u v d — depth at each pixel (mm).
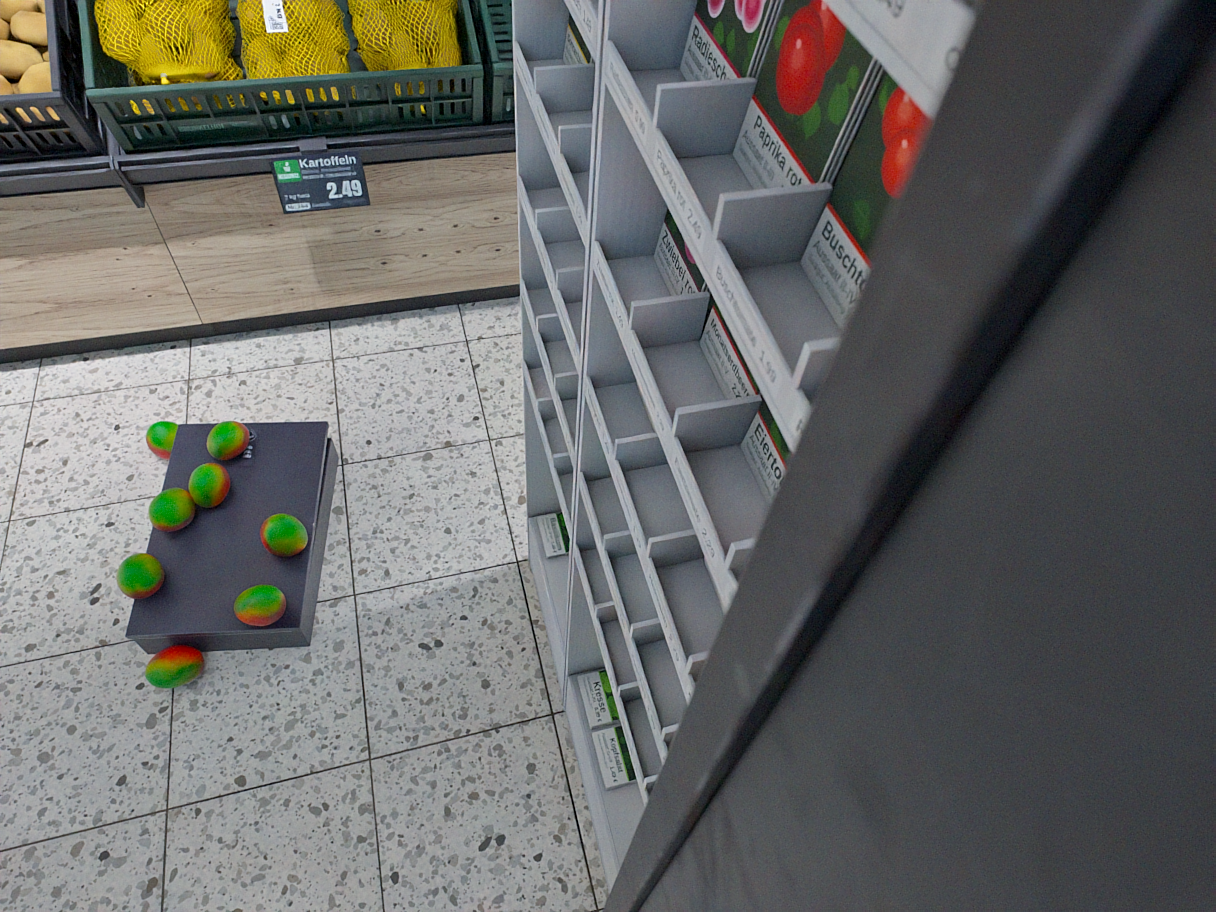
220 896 1151
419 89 1406
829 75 342
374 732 1306
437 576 1485
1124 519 76
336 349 1810
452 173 1585
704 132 416
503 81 1383
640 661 681
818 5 345
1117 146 68
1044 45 68
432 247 1710
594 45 486
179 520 1344
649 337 529
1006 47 72
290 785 1248
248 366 1760
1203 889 74
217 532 1394
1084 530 81
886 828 133
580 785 1280
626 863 390
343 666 1368
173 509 1332
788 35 368
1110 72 63
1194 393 67
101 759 1250
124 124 1275
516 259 1797
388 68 1426
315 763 1270
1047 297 80
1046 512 85
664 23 460
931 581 108
